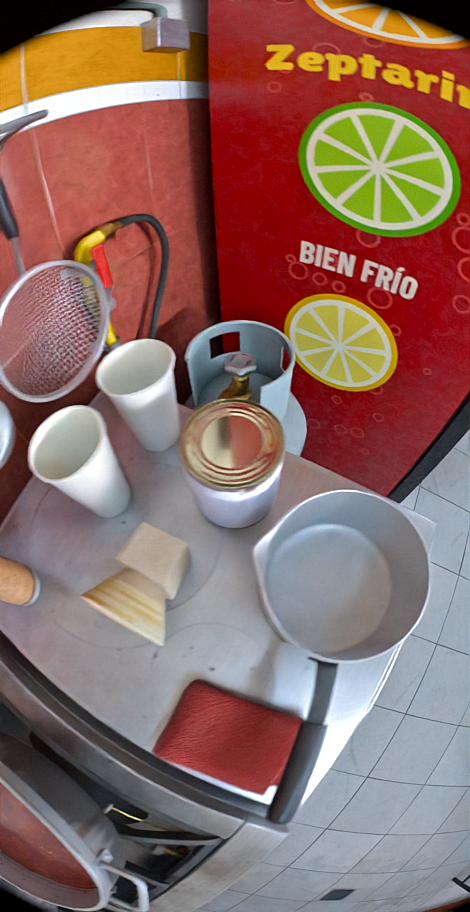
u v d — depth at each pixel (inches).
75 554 14.68
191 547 15.02
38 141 6.34
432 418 26.45
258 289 24.69
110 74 5.03
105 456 12.14
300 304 24.10
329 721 11.12
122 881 6.72
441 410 25.12
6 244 9.49
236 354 23.76
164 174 14.99
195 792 9.18
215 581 14.29
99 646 12.64
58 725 9.56
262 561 11.67
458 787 26.69
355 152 11.31
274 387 21.65
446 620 43.80
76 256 12.96
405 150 9.64
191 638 13.06
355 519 14.34
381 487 39.52
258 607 13.75
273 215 18.03
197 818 7.73
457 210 11.35
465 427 24.94
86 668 12.06
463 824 20.14
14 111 3.51
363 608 13.49
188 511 15.84
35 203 9.28
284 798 6.23
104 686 11.72
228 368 23.20
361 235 16.55
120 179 12.59
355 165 12.17
